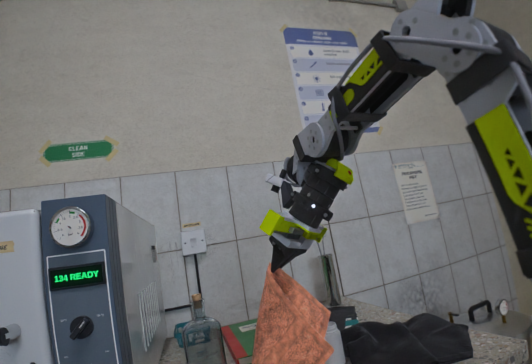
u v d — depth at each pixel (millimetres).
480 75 224
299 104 1361
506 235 1531
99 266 416
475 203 1498
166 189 1102
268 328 460
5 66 1041
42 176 997
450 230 1408
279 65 1386
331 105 396
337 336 591
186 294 1032
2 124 993
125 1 1254
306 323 436
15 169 974
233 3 1406
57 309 388
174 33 1280
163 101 1191
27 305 377
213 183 1156
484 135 226
